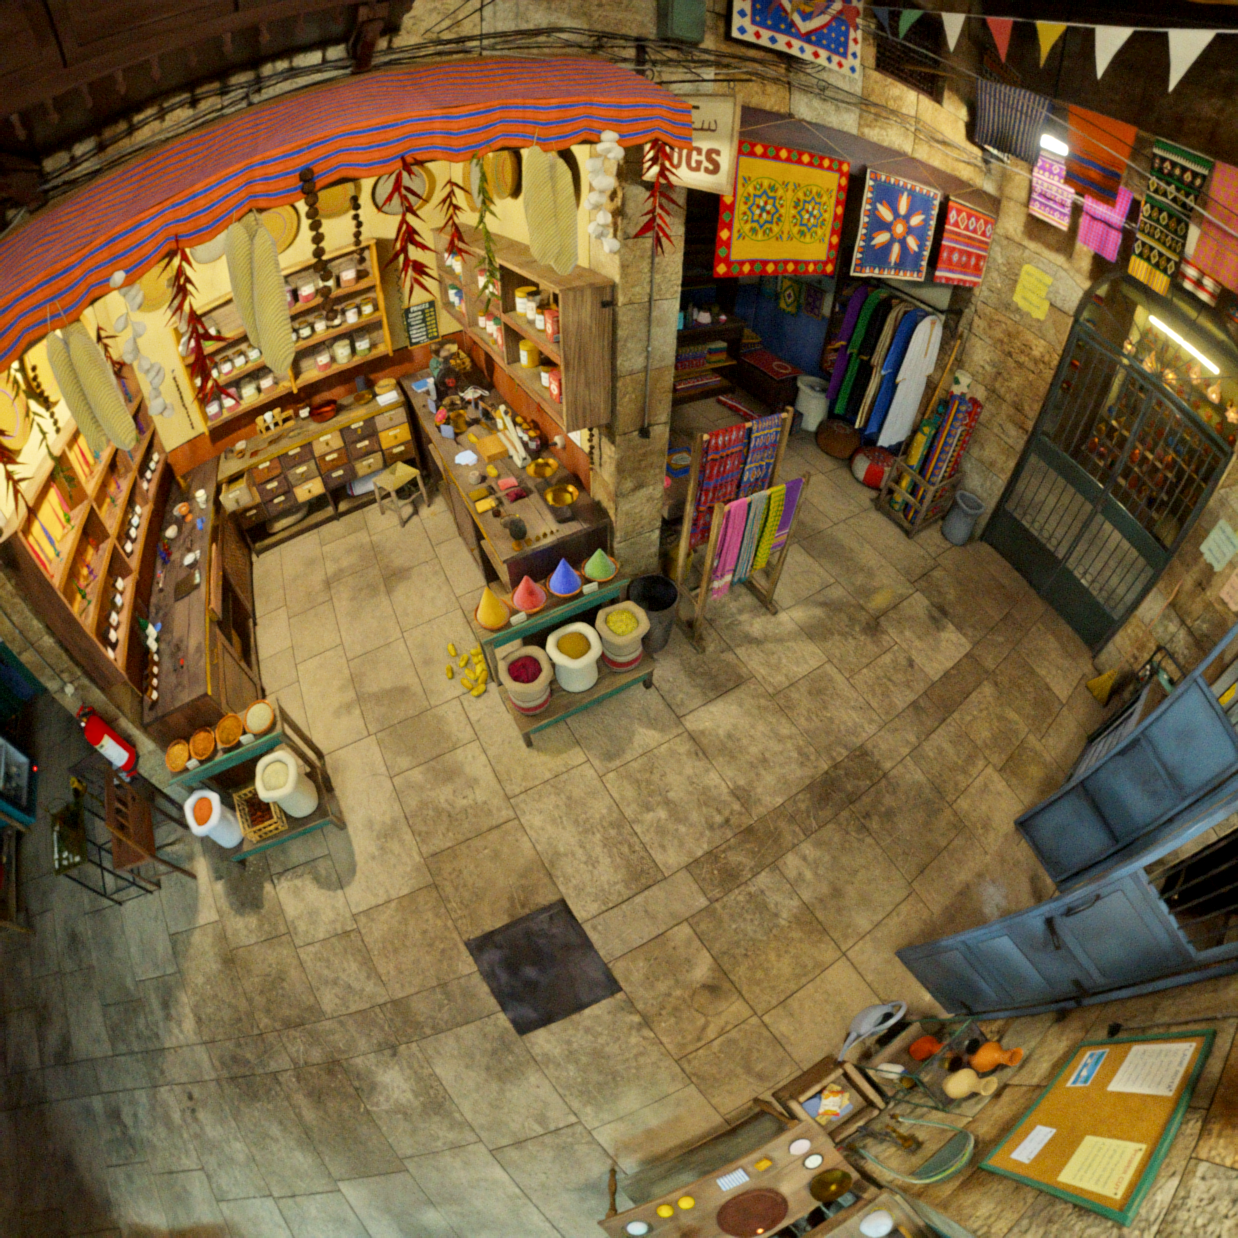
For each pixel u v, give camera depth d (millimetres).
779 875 2443
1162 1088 331
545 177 958
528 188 977
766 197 1748
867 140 1675
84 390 607
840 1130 1307
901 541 4068
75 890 1680
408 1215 992
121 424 728
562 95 841
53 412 876
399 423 3790
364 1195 1022
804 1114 1373
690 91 1280
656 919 2303
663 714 3052
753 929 2260
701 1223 802
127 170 516
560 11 845
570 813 2657
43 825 1872
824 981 2049
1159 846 740
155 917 1823
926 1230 542
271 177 629
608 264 1825
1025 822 2434
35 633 1126
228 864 2207
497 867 2443
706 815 2666
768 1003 1995
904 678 3221
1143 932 753
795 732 2983
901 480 4000
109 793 1569
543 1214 1131
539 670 2624
